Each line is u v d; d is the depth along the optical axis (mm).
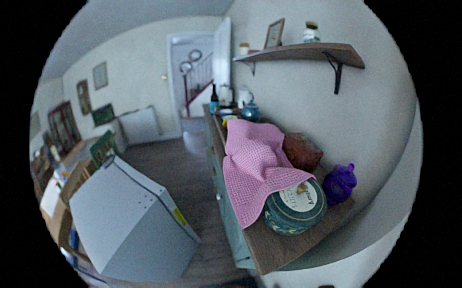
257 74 916
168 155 1901
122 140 1926
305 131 551
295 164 398
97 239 136
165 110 2070
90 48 690
